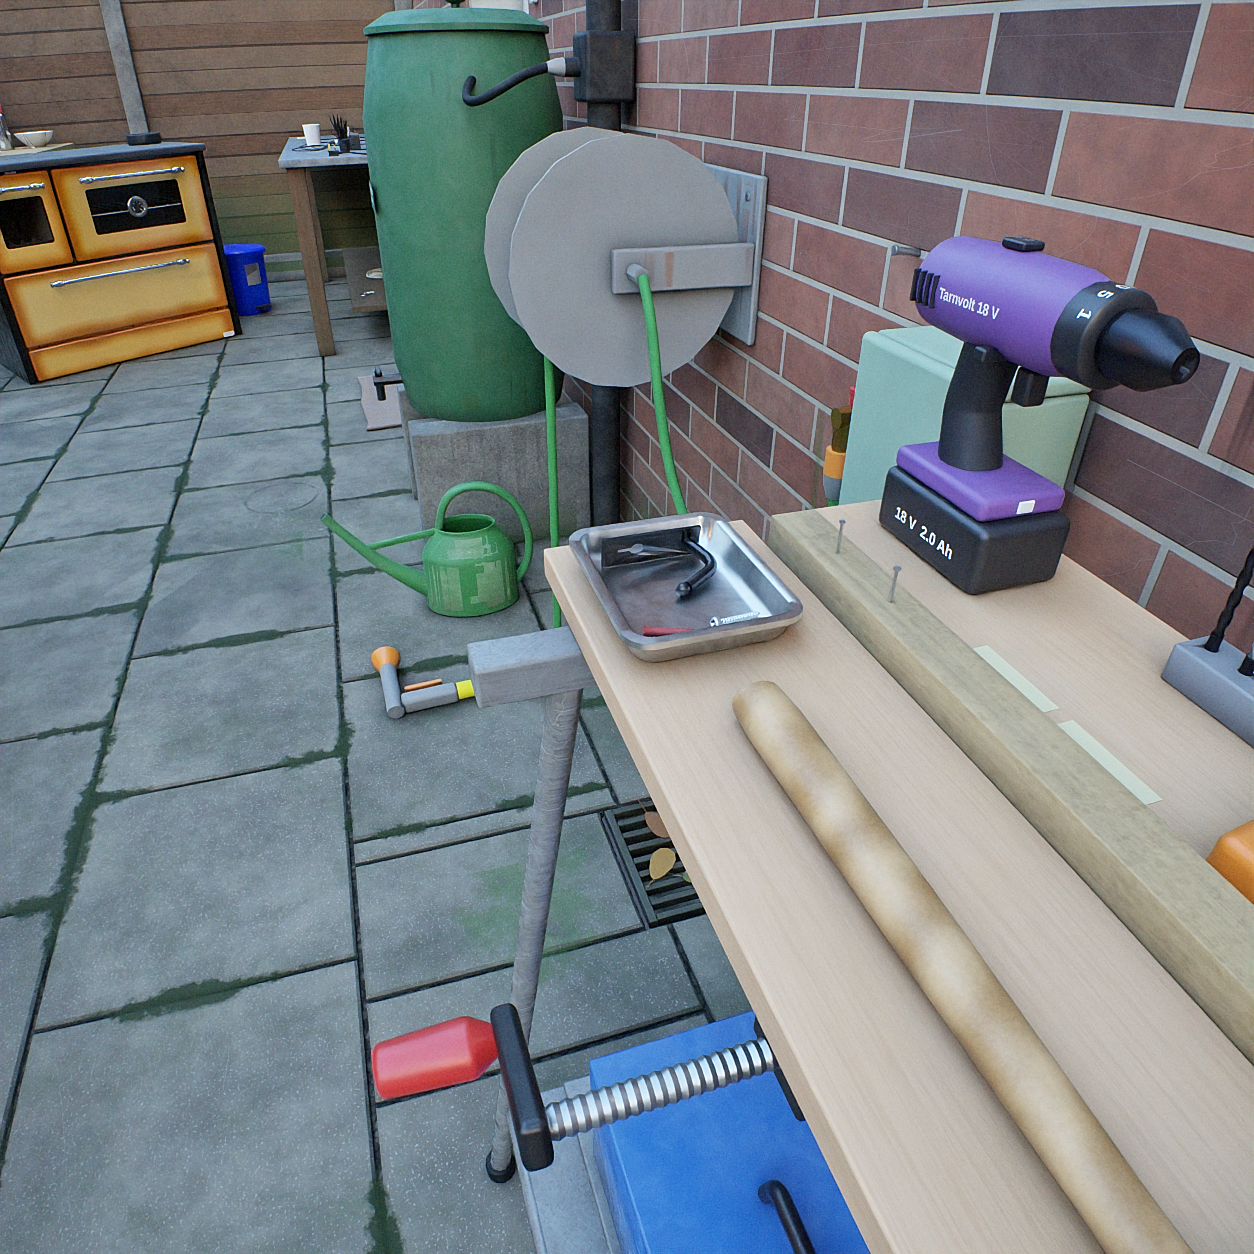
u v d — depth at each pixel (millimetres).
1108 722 419
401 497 2441
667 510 1810
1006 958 306
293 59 4427
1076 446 721
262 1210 899
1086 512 724
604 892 1277
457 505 2093
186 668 1747
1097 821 334
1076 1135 232
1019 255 456
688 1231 587
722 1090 675
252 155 4618
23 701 1650
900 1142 252
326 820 1395
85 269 3368
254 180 4689
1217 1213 231
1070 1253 224
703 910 1260
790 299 1153
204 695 1672
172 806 1416
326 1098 1009
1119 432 675
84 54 4115
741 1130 648
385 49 1628
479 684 496
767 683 411
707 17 1228
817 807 346
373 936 1208
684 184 1140
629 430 1973
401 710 1606
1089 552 728
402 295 1890
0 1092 996
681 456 1671
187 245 3637
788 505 1268
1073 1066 271
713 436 1499
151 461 2682
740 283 1219
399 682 1711
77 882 1275
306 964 1168
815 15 966
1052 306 423
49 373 3420
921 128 833
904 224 889
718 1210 599
